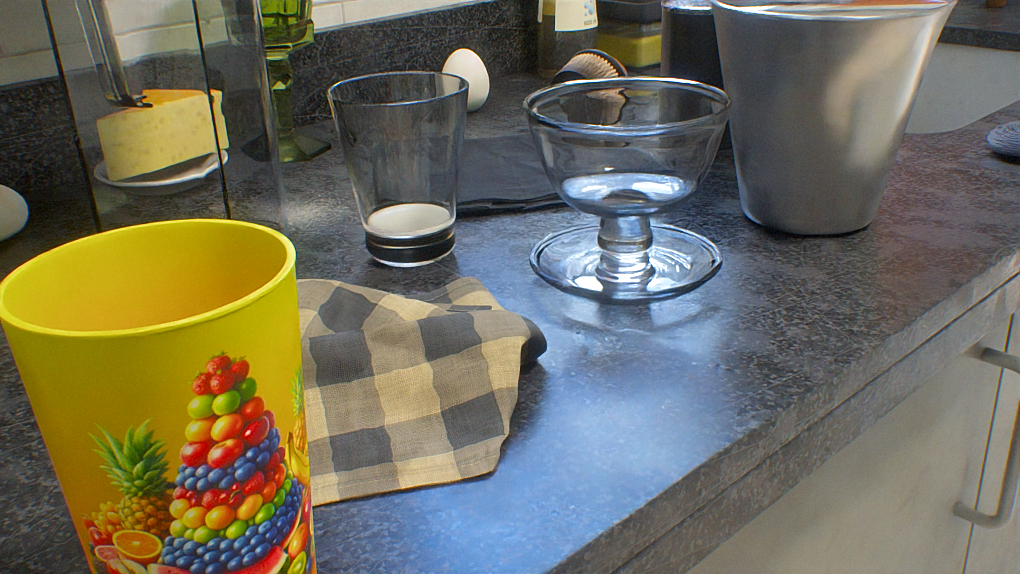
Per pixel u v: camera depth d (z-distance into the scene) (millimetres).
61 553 364
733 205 668
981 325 580
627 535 372
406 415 429
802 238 611
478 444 411
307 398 431
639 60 1036
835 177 583
